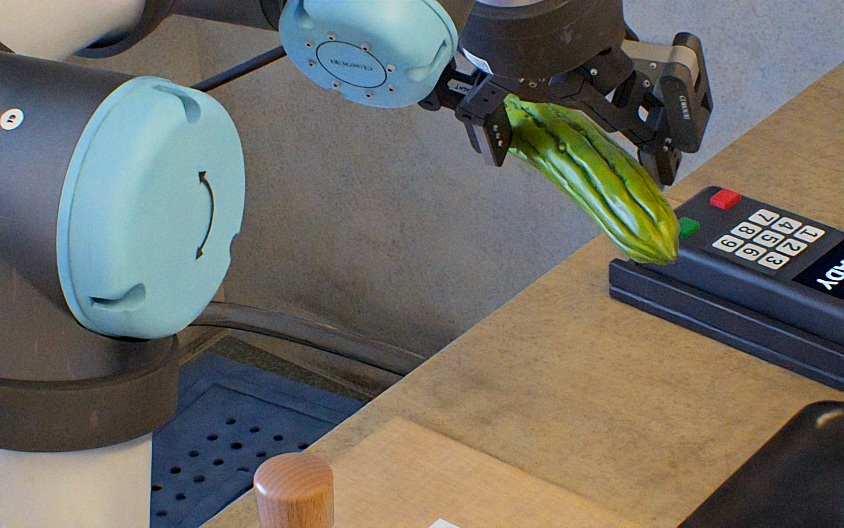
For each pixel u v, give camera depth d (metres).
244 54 2.814
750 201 1.313
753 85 2.309
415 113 2.659
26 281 0.618
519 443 1.194
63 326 0.623
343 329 2.934
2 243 0.614
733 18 2.287
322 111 2.766
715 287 1.266
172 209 0.619
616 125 0.989
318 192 2.841
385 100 0.808
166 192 0.614
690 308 1.271
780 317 1.242
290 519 0.997
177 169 0.617
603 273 1.338
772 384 1.231
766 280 1.241
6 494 0.645
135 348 0.639
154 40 2.799
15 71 0.631
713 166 1.452
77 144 0.604
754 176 1.438
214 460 2.559
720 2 2.289
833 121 1.497
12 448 0.632
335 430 1.212
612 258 1.352
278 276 2.973
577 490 1.157
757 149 1.469
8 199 0.610
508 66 0.938
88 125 0.607
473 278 2.723
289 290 2.971
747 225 1.289
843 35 2.208
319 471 1.004
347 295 2.896
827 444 1.175
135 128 0.605
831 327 1.220
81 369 0.630
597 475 1.167
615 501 1.148
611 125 0.990
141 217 0.604
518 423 1.210
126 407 0.640
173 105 0.614
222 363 2.718
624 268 1.294
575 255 1.357
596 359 1.260
